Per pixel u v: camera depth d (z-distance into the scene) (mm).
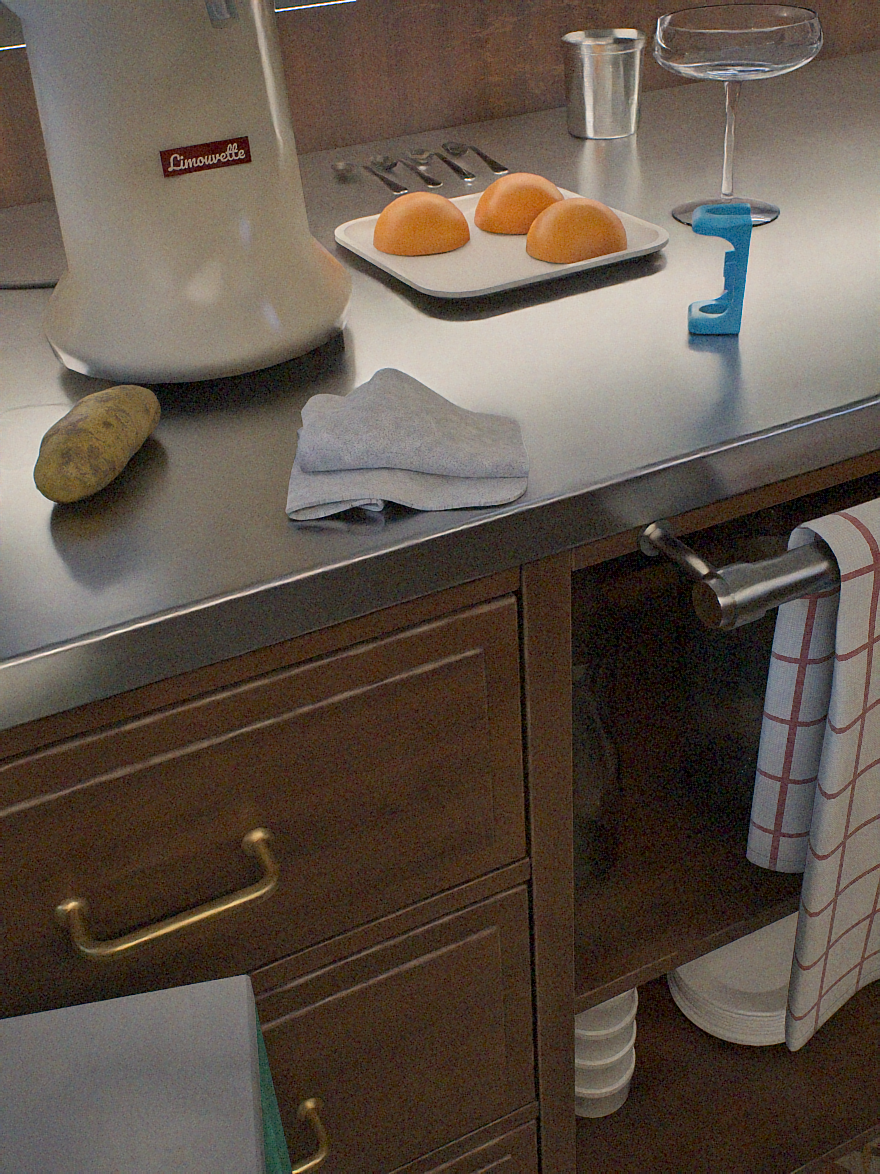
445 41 1217
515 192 938
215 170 686
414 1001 765
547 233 879
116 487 641
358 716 637
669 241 915
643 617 1223
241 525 600
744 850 954
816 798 702
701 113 1240
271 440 676
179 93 661
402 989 754
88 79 658
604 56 1132
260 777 627
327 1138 745
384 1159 833
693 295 819
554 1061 869
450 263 895
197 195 688
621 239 884
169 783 603
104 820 596
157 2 631
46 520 616
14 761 565
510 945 786
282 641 599
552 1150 923
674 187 1030
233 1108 432
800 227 923
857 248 876
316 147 1210
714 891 922
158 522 607
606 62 1135
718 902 913
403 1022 769
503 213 938
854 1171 1251
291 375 750
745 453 647
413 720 655
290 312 730
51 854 592
